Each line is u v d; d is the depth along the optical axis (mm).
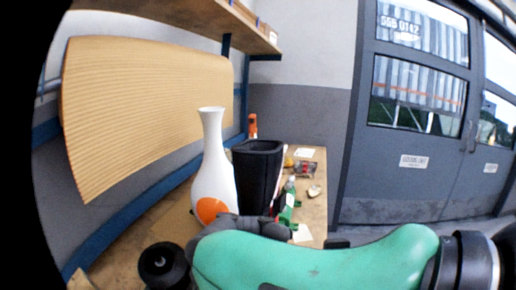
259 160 200
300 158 969
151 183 424
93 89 90
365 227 1641
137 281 158
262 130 1284
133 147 198
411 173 1472
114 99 140
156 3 186
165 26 348
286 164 818
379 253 58
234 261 61
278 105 1220
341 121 1234
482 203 1566
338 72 1127
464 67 1123
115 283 108
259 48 832
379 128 1362
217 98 479
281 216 417
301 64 1121
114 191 256
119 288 106
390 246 58
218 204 331
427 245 51
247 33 568
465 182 1479
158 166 462
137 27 234
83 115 79
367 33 1128
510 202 1419
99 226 171
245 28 509
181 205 455
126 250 210
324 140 1284
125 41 132
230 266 60
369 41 1149
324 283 52
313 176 751
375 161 1453
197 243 75
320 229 464
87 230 119
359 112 1332
